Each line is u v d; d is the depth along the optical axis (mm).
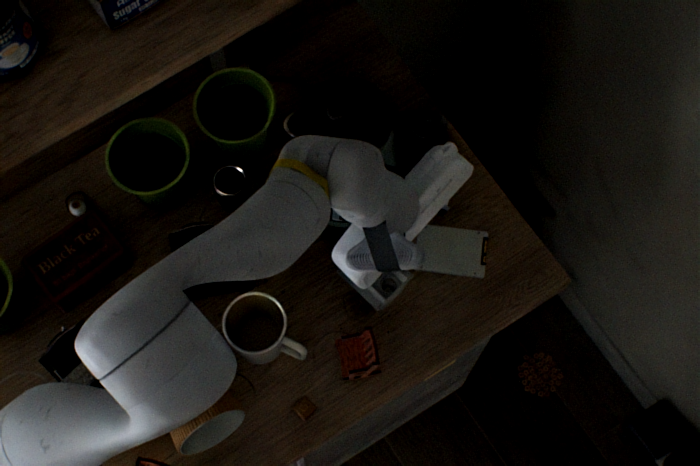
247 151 1413
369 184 932
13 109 992
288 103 1483
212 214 1433
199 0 1022
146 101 1438
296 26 1500
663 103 1490
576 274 2154
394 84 1485
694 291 1724
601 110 1667
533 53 1772
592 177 1832
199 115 1371
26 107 992
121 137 1365
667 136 1530
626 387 2209
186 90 1476
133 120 1362
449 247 1392
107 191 1451
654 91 1494
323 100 1234
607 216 1866
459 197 1424
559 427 2189
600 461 2162
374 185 939
